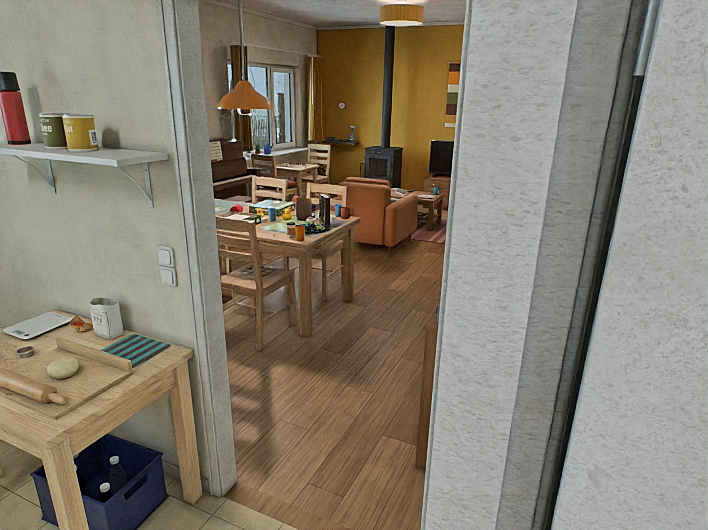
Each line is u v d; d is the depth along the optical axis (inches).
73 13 67.17
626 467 14.48
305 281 137.38
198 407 81.61
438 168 304.88
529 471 18.05
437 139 308.94
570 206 14.69
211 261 73.28
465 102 14.63
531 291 15.53
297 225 139.54
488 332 16.56
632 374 13.61
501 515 19.18
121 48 65.41
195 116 65.56
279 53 288.12
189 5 61.57
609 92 13.39
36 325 82.18
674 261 12.31
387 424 106.06
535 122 13.98
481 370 17.11
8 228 89.62
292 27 295.86
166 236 72.57
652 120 11.65
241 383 119.92
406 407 111.97
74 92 71.71
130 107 67.91
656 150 11.79
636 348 13.35
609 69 13.23
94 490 86.83
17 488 87.18
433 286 183.35
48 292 90.34
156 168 69.29
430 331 83.74
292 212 166.46
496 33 13.72
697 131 11.32
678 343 12.83
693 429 13.30
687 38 10.90
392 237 209.92
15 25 72.76
